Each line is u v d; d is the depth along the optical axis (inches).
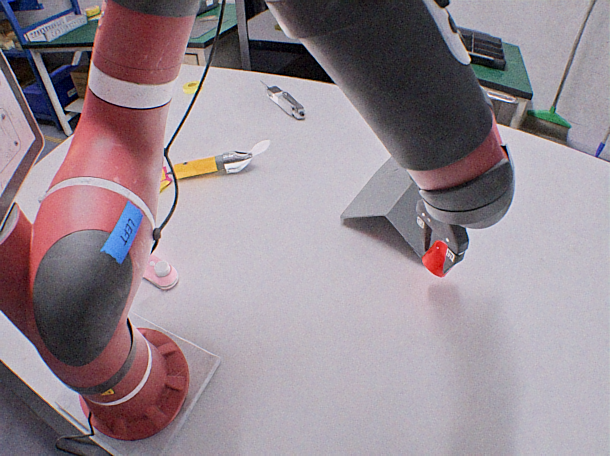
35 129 13.15
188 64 63.21
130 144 15.31
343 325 25.92
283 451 19.96
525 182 36.66
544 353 23.32
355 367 23.71
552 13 53.29
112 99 13.99
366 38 7.30
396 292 27.72
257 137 42.40
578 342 23.56
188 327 25.86
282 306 27.08
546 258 29.43
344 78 8.61
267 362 24.06
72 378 13.78
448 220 12.52
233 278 28.86
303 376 23.36
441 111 8.64
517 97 46.53
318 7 6.89
